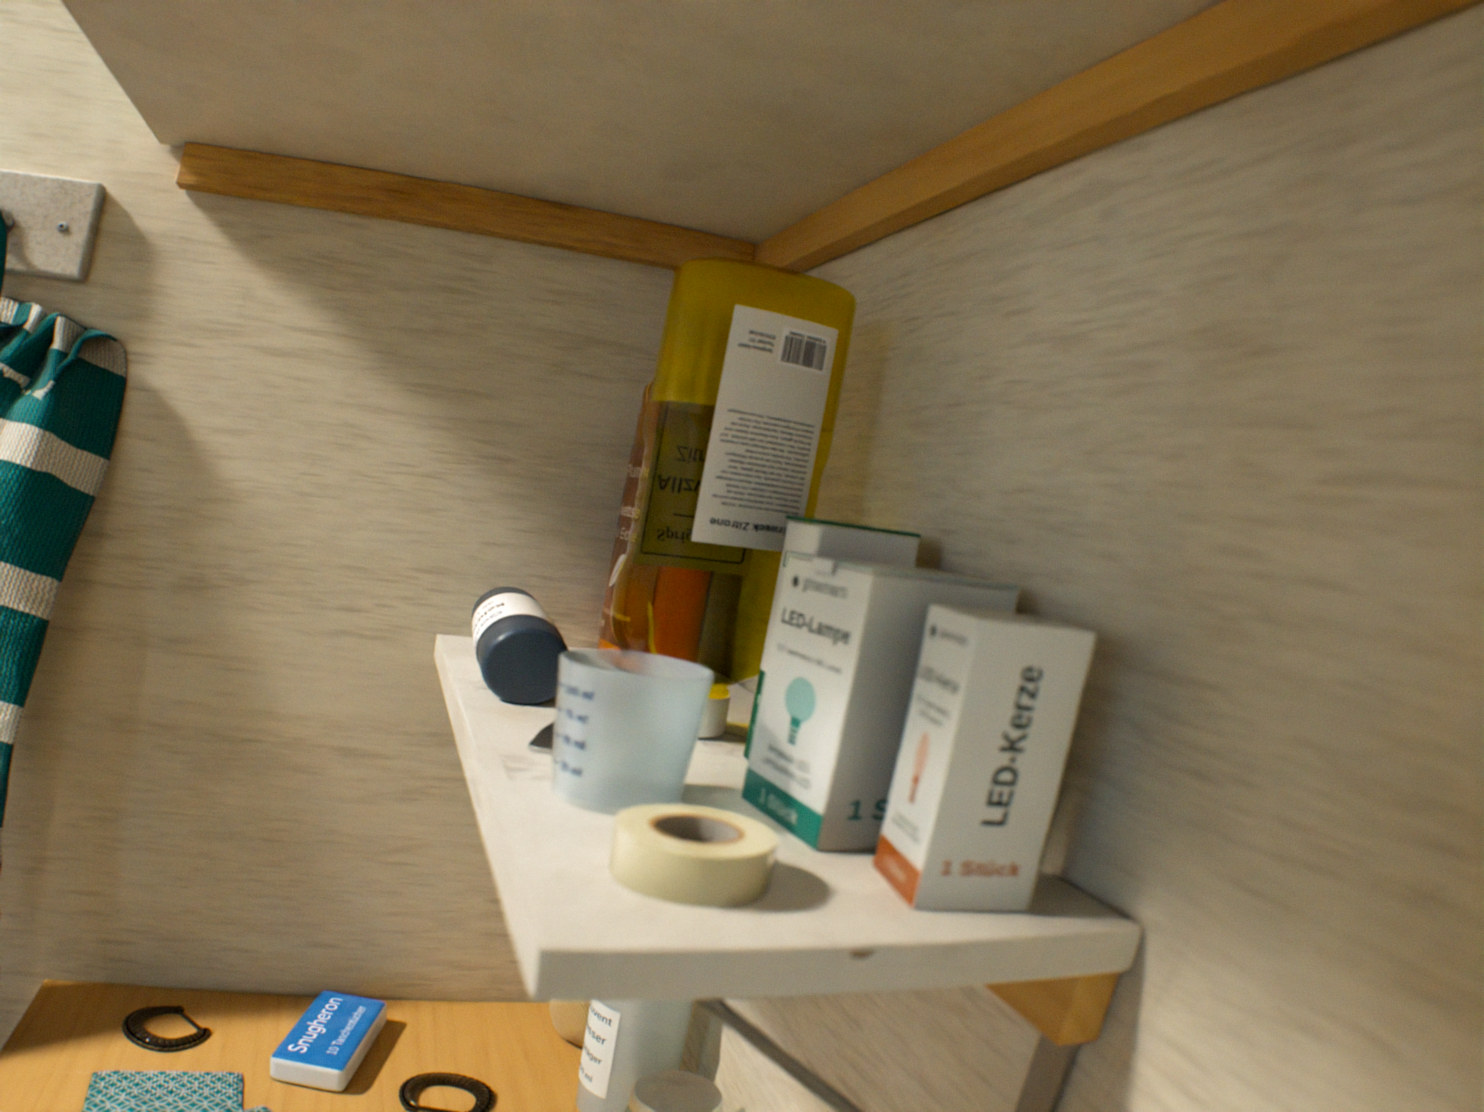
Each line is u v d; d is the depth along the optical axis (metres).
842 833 0.367
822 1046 0.514
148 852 0.691
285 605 0.704
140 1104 0.548
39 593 0.597
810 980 0.278
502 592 0.683
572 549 0.765
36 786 0.660
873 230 0.579
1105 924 0.318
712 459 0.490
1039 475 0.421
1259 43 0.291
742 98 0.477
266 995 0.725
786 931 0.286
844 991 0.283
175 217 0.642
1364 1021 0.235
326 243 0.678
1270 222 0.309
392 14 0.411
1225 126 0.331
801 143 0.530
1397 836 0.239
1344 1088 0.234
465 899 0.774
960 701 0.311
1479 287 0.235
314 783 0.726
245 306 0.667
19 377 0.603
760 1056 0.583
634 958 0.260
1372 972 0.236
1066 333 0.414
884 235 0.586
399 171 0.664
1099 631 0.371
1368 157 0.271
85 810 0.673
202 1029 0.649
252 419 0.680
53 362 0.604
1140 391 0.366
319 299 0.683
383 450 0.712
